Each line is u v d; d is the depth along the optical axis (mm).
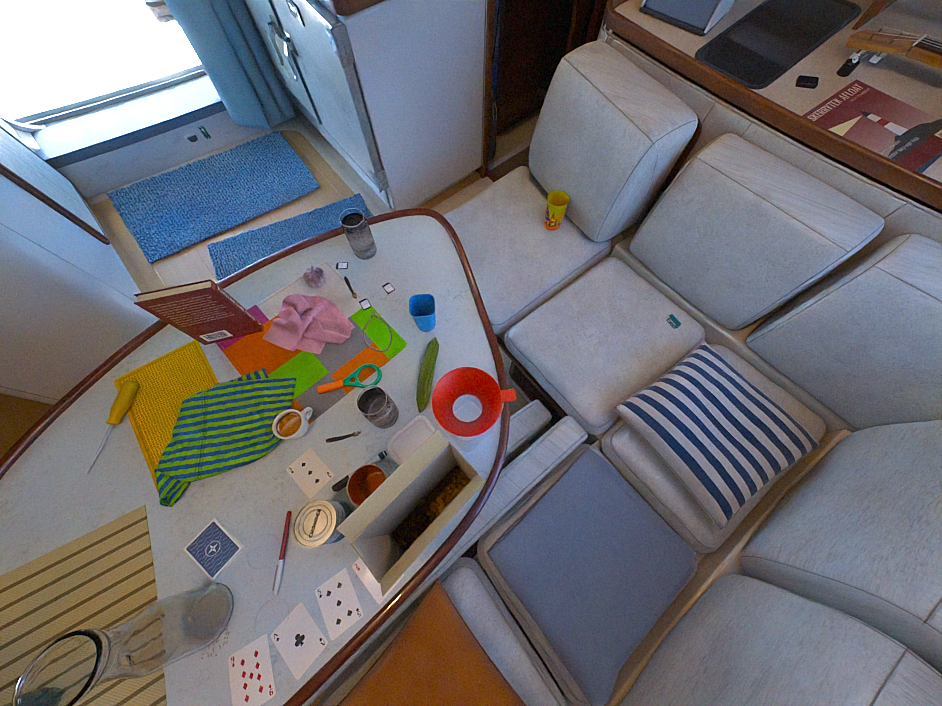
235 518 804
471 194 2134
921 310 915
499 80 2318
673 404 1065
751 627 783
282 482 831
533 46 2313
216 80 1981
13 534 802
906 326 938
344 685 928
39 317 1266
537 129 1405
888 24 1225
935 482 808
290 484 829
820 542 843
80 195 1925
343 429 877
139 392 913
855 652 660
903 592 692
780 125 1067
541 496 1074
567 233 1459
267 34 1795
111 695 701
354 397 909
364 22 1266
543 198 1543
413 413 892
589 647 918
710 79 1130
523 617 981
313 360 947
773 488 1151
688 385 1087
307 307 985
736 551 1033
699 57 1188
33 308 1247
